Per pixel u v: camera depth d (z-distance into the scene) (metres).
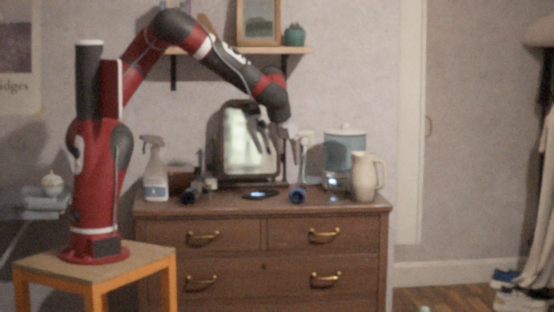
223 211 2.898
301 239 2.959
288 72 3.320
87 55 2.290
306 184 3.322
